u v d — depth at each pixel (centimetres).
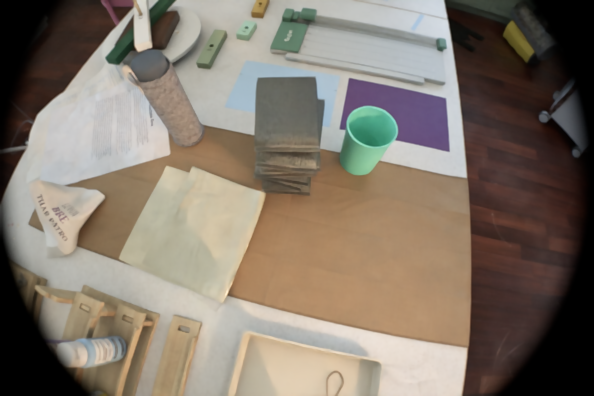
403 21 65.0
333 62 55.9
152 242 39.5
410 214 42.2
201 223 40.9
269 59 57.7
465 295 36.3
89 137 48.3
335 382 31.8
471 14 212.8
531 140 153.0
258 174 39.2
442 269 38.4
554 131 157.0
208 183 43.7
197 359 33.1
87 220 41.3
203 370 32.5
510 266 119.4
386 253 39.5
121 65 52.4
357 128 43.5
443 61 56.8
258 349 33.6
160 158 46.5
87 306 29.1
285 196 43.5
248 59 57.7
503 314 109.7
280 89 34.3
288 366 32.7
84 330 27.7
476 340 105.4
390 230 41.0
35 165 45.9
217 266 38.0
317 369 32.5
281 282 37.6
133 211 42.1
